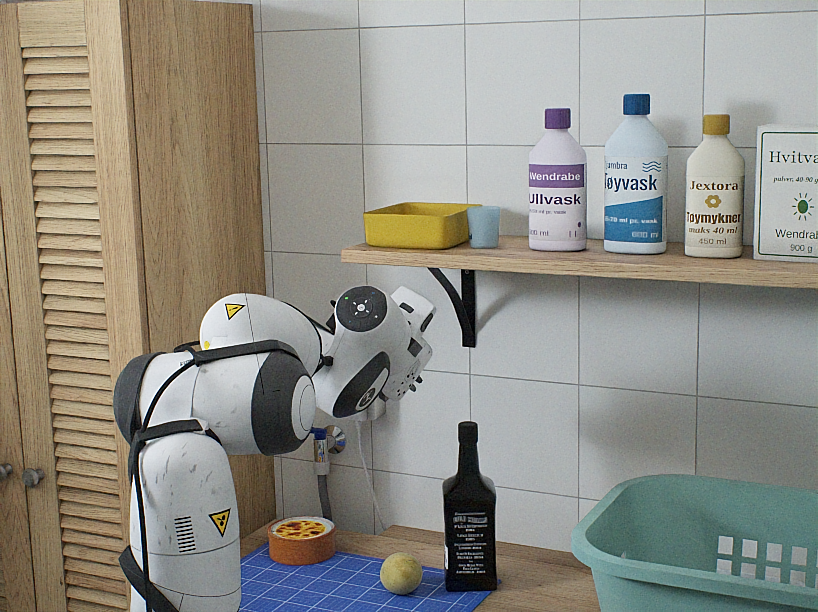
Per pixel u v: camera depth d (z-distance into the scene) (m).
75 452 2.146
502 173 2.100
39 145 2.059
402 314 1.723
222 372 1.293
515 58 2.053
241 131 2.245
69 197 2.047
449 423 2.232
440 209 2.120
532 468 2.176
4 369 2.177
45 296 2.118
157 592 1.230
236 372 1.291
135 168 1.988
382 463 2.310
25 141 2.062
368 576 2.082
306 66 2.228
